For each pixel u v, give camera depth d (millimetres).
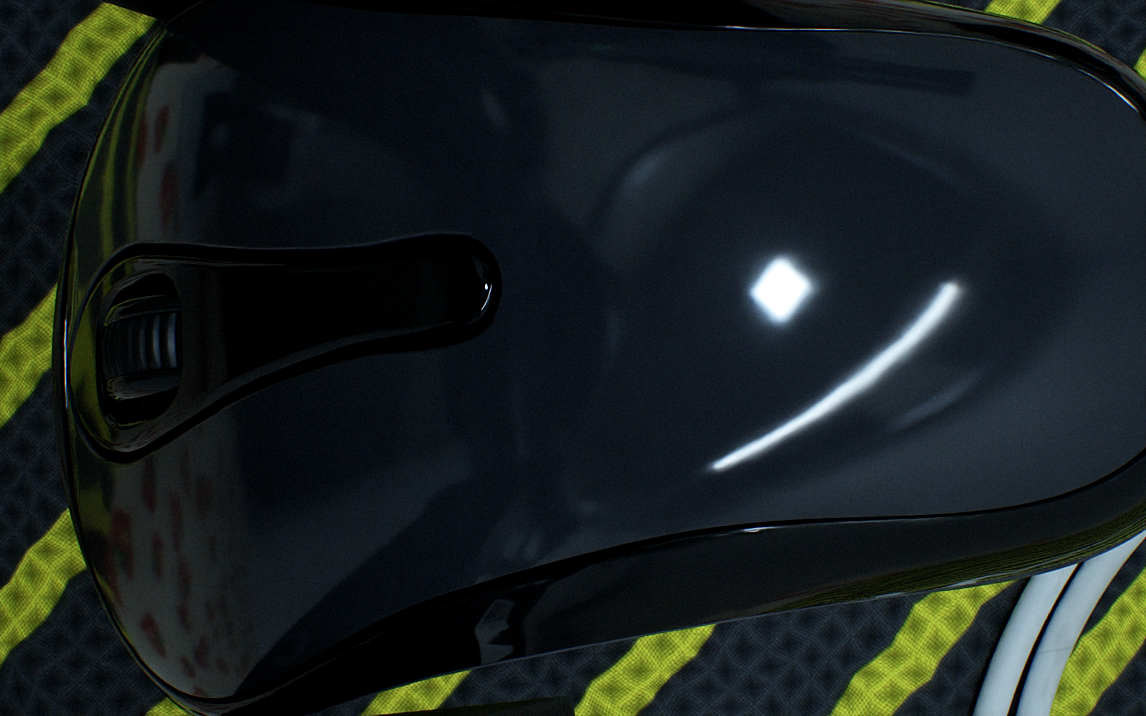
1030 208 146
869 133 144
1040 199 147
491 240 145
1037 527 151
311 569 155
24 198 393
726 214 142
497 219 145
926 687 407
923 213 144
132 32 395
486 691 400
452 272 146
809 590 149
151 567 172
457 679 400
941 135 145
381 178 150
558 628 149
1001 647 403
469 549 147
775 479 143
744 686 404
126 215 176
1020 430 146
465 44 150
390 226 149
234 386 159
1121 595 410
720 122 143
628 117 144
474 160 147
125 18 394
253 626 161
